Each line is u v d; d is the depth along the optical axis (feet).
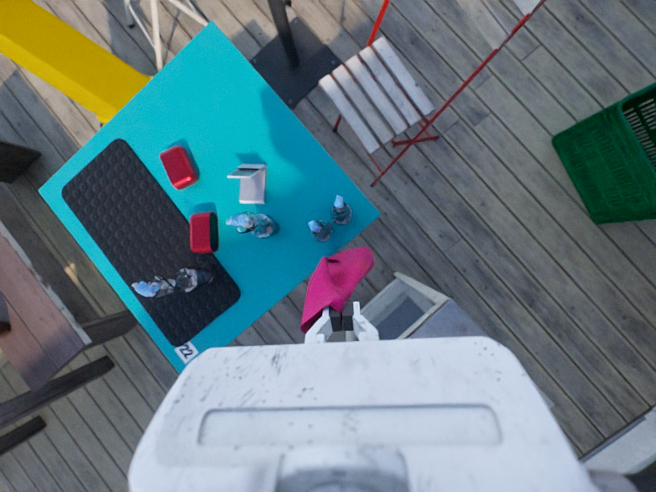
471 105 4.071
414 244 4.164
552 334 3.976
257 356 0.459
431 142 4.133
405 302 3.376
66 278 3.941
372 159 3.848
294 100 4.309
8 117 4.845
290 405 0.371
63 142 4.741
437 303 2.106
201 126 1.940
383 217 4.209
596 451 3.916
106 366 4.519
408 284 3.112
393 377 0.391
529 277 4.004
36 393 3.559
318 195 1.859
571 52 3.936
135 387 4.637
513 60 4.011
